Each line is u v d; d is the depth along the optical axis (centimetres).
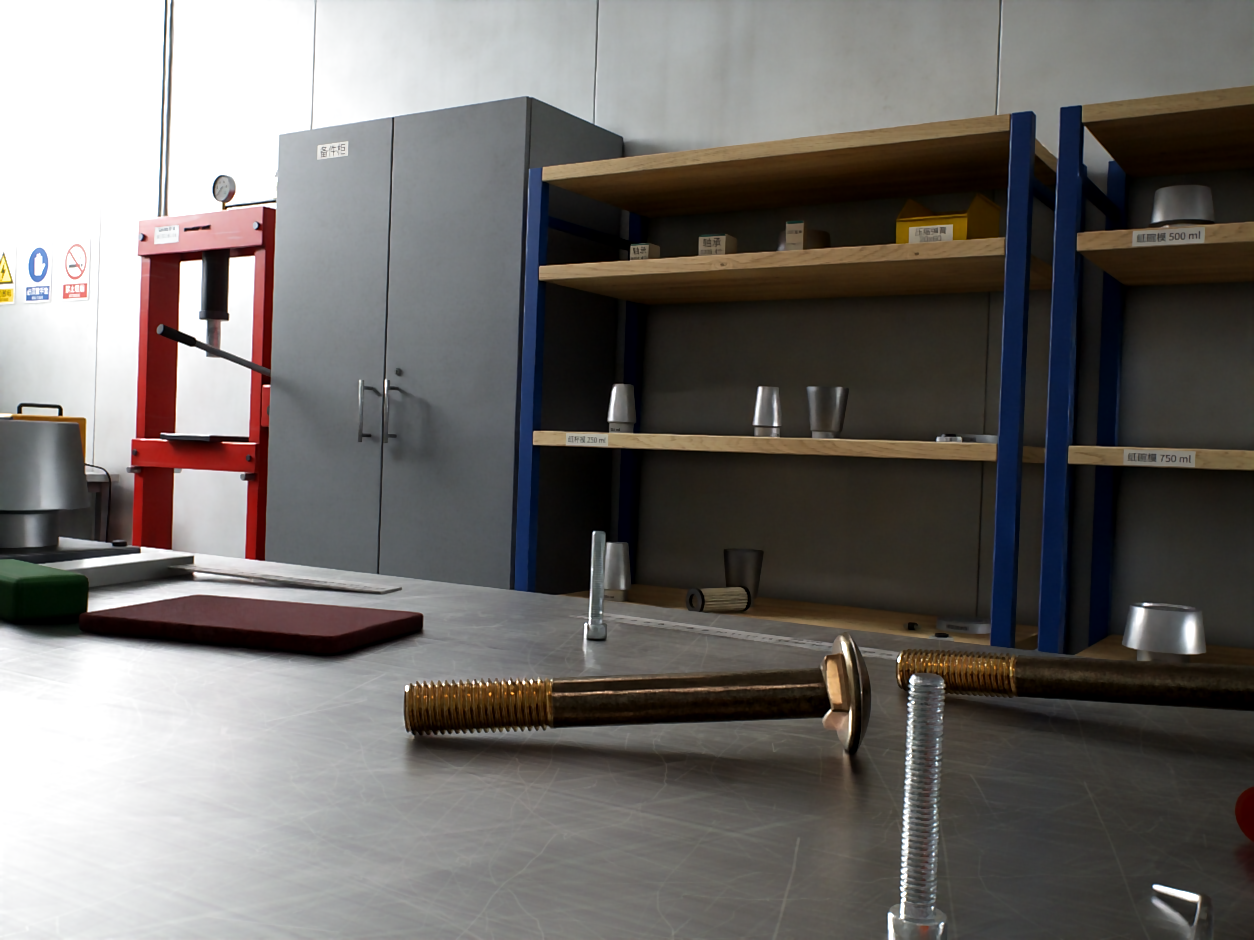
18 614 63.4
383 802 34.7
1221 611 260.6
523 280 305.5
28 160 497.5
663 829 33.1
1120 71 272.4
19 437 90.3
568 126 319.2
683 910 27.3
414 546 322.6
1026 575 282.5
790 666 59.4
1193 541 263.6
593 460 335.1
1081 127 228.8
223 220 377.1
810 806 35.8
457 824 32.9
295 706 46.6
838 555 307.4
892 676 57.7
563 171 291.6
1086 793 38.3
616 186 297.7
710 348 327.5
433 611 74.2
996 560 235.8
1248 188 258.5
